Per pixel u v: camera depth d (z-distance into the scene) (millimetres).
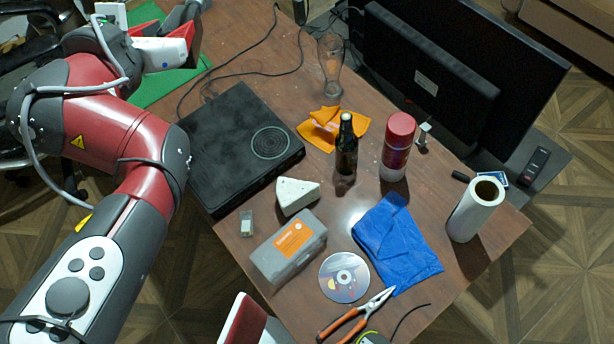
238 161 1062
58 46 1829
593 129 1939
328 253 982
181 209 1890
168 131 460
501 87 1065
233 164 1059
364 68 1568
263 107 1141
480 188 838
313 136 1136
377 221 997
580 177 1825
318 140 1136
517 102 1052
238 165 1056
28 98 407
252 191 1060
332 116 1151
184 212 1882
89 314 325
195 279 1727
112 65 508
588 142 1907
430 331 1564
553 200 1782
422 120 1434
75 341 311
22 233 1888
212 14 1422
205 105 1160
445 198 1029
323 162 1104
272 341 982
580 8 1810
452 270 942
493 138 1220
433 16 1105
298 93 1225
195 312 1661
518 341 1524
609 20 1741
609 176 1817
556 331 1531
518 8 2099
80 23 2164
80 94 437
